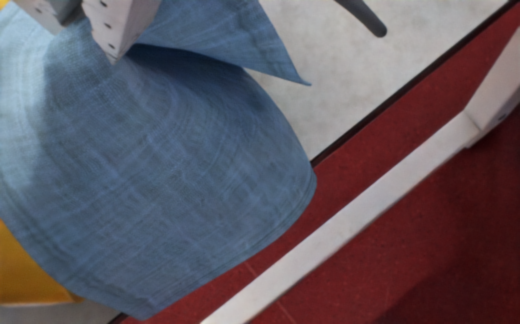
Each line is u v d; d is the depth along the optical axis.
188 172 0.327
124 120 0.288
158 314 1.303
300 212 0.407
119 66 0.274
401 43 0.421
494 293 1.296
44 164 0.292
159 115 0.298
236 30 0.306
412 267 1.303
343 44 0.422
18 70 0.282
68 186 0.300
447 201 1.314
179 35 0.297
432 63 0.421
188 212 0.346
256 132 0.360
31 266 0.324
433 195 1.315
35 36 0.282
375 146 1.326
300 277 1.166
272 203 0.387
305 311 1.299
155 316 1.303
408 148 1.325
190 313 1.302
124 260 0.344
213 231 0.371
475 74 1.336
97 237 0.322
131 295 0.378
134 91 0.284
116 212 0.318
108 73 0.272
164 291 0.394
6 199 0.304
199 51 0.318
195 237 0.366
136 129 0.294
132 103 0.286
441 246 1.306
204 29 0.299
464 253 1.304
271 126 0.373
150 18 0.269
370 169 1.322
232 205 0.366
